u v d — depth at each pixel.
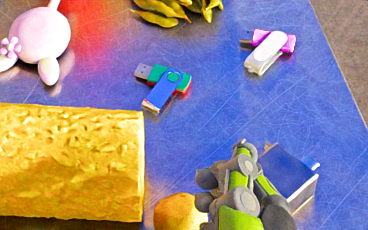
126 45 0.812
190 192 0.719
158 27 0.825
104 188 0.645
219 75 0.791
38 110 0.668
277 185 0.688
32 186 0.648
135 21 0.829
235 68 0.796
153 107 0.758
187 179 0.726
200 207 0.620
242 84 0.785
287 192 0.685
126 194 0.648
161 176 0.728
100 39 0.816
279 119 0.763
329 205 0.712
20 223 0.701
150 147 0.745
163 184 0.723
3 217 0.704
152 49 0.809
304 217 0.706
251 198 0.548
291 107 0.770
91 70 0.794
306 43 0.814
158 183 0.724
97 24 0.827
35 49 0.781
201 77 0.790
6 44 0.786
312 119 0.763
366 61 1.934
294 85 0.785
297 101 0.774
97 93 0.779
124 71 0.793
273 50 0.794
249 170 0.566
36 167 0.644
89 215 0.668
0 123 0.654
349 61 1.934
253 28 0.825
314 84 0.786
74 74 0.791
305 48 0.811
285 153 0.706
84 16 0.833
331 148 0.745
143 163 0.713
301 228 0.700
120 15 0.834
